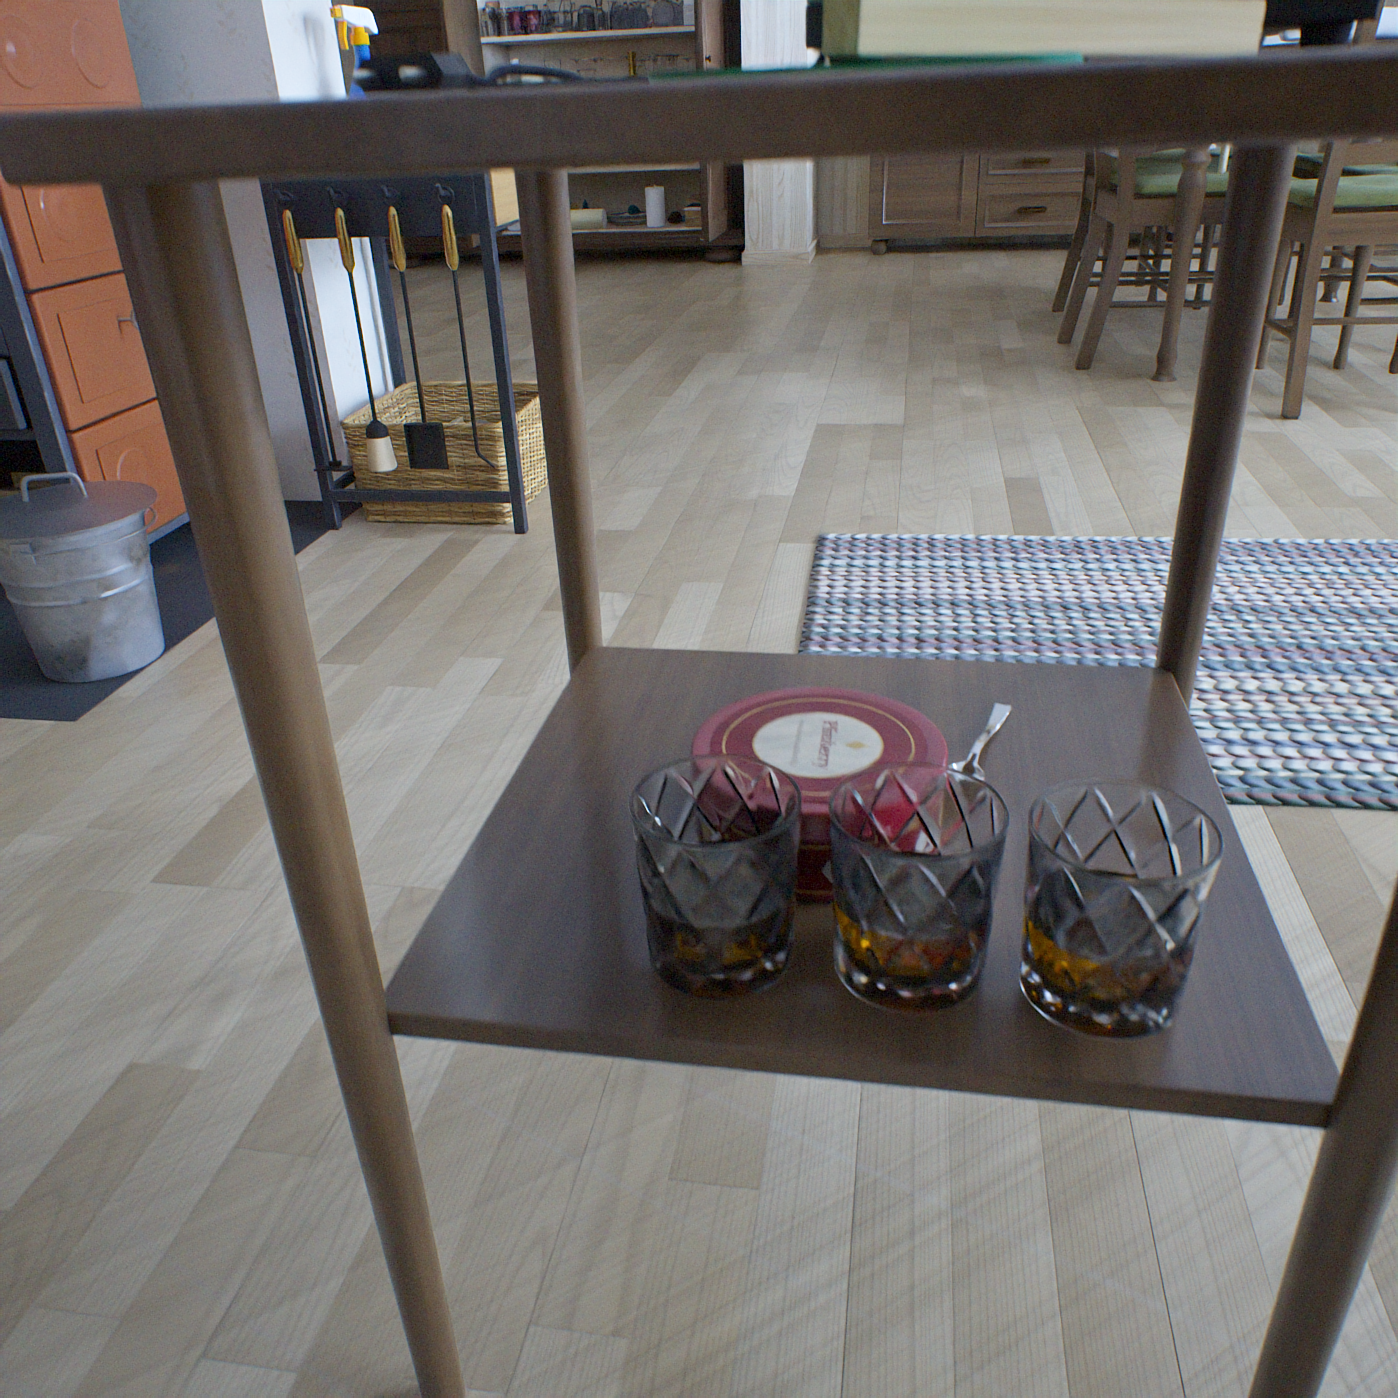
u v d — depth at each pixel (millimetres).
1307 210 2600
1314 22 490
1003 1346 744
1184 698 887
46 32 1750
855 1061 543
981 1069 534
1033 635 1680
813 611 1790
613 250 6074
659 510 2268
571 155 342
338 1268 814
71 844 1305
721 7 5004
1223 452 796
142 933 1157
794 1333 757
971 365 3307
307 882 522
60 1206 870
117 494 1653
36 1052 1015
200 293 406
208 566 453
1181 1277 781
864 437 2677
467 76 448
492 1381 737
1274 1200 831
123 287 1952
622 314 4327
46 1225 855
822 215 5832
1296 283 3497
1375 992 466
